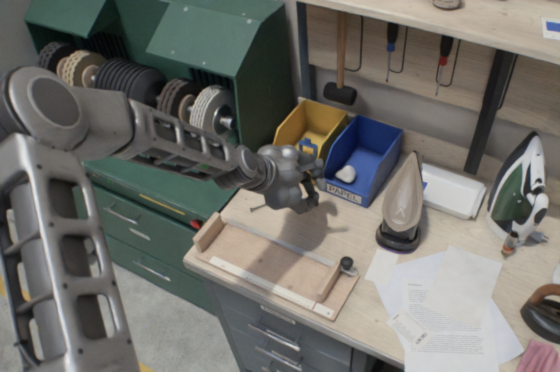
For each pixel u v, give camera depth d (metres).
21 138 0.486
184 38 1.344
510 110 1.229
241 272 1.240
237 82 1.292
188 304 2.230
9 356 2.080
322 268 1.240
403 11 0.965
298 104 1.586
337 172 1.429
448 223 1.337
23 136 0.487
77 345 0.445
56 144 0.515
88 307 0.487
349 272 1.207
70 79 1.538
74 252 0.499
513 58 1.124
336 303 1.175
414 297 1.192
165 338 2.124
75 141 0.541
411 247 1.267
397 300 1.190
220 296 1.440
